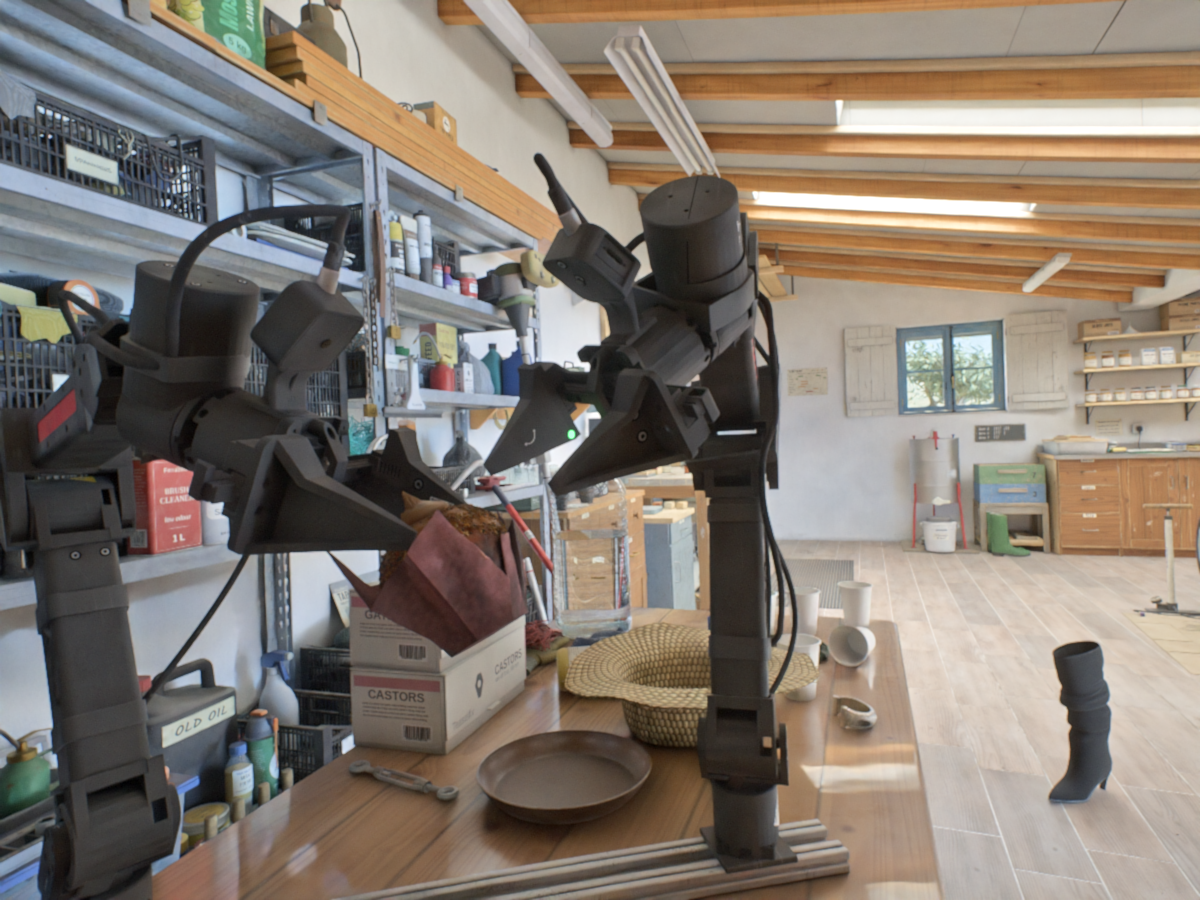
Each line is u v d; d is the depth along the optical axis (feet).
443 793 2.819
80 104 5.217
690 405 1.337
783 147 12.863
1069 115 11.428
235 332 1.393
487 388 8.878
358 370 6.650
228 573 6.346
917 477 22.572
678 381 1.565
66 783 1.869
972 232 17.650
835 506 24.961
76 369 1.556
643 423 1.420
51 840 1.790
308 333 1.327
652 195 1.557
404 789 2.935
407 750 3.292
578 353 1.605
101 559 2.077
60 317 4.085
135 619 5.555
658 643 3.734
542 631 4.629
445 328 8.300
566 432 1.696
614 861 2.270
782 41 9.938
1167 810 7.395
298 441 1.216
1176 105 10.987
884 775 2.903
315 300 1.318
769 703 2.167
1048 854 6.688
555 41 10.925
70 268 5.204
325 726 5.625
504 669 3.769
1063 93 9.490
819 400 25.069
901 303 24.142
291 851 2.536
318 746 5.577
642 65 10.073
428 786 2.888
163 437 1.384
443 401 7.215
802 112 12.122
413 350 9.040
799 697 3.704
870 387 24.303
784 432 25.485
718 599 2.292
